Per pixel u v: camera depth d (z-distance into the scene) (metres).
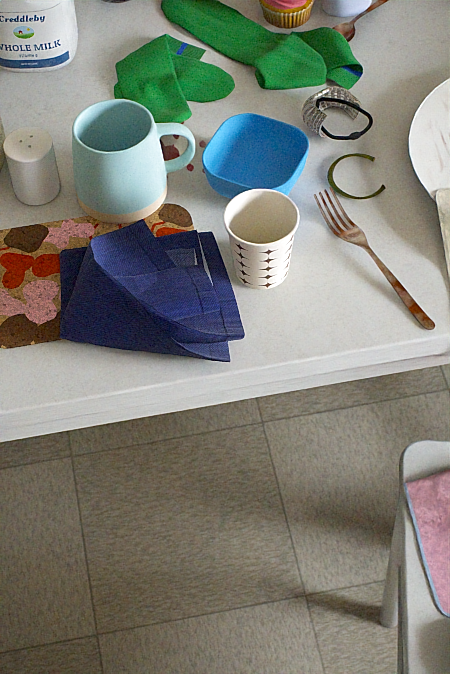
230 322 1.298
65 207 1.403
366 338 1.292
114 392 1.264
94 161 1.321
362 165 1.426
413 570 1.469
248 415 2.138
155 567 1.984
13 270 1.351
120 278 1.314
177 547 2.003
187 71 1.510
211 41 1.545
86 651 1.909
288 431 2.118
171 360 1.283
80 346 1.296
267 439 2.110
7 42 1.485
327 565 1.978
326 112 1.475
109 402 1.273
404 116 1.468
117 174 1.327
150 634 1.922
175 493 2.058
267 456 2.092
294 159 1.418
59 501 2.055
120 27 1.568
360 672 1.879
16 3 1.441
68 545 2.010
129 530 2.022
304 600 1.946
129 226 1.350
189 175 1.425
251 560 1.986
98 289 1.266
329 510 2.032
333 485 2.058
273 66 1.505
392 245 1.360
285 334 1.297
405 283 1.330
